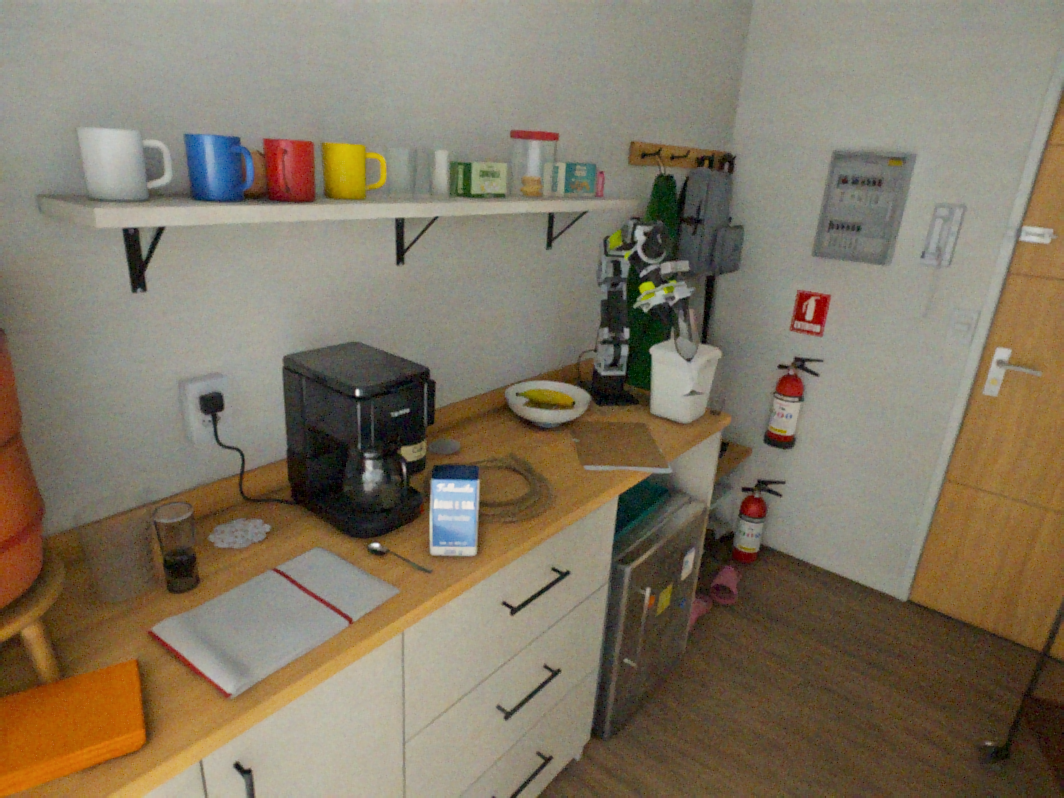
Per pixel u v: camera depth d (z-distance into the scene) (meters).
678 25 2.153
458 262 1.660
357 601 1.061
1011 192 2.151
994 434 2.336
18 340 0.991
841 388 2.630
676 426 1.870
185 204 0.947
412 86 1.417
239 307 1.246
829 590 2.698
